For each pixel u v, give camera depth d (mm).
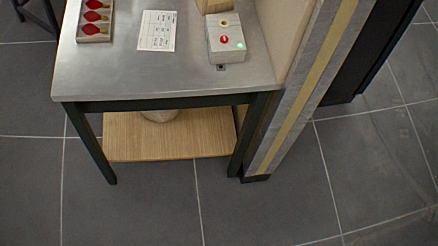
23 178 1405
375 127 1696
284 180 1506
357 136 1662
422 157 1569
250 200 1439
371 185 1480
